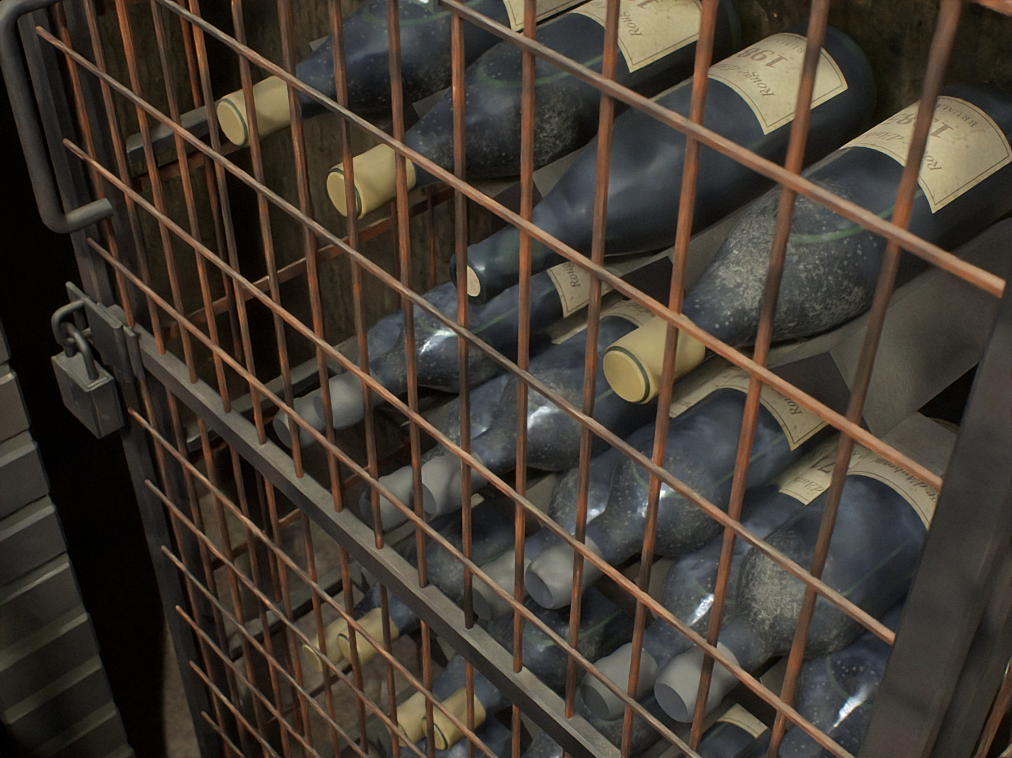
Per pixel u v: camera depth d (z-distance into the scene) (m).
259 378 1.882
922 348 0.691
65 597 1.208
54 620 1.217
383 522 0.924
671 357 0.491
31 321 1.594
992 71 0.814
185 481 1.079
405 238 0.594
